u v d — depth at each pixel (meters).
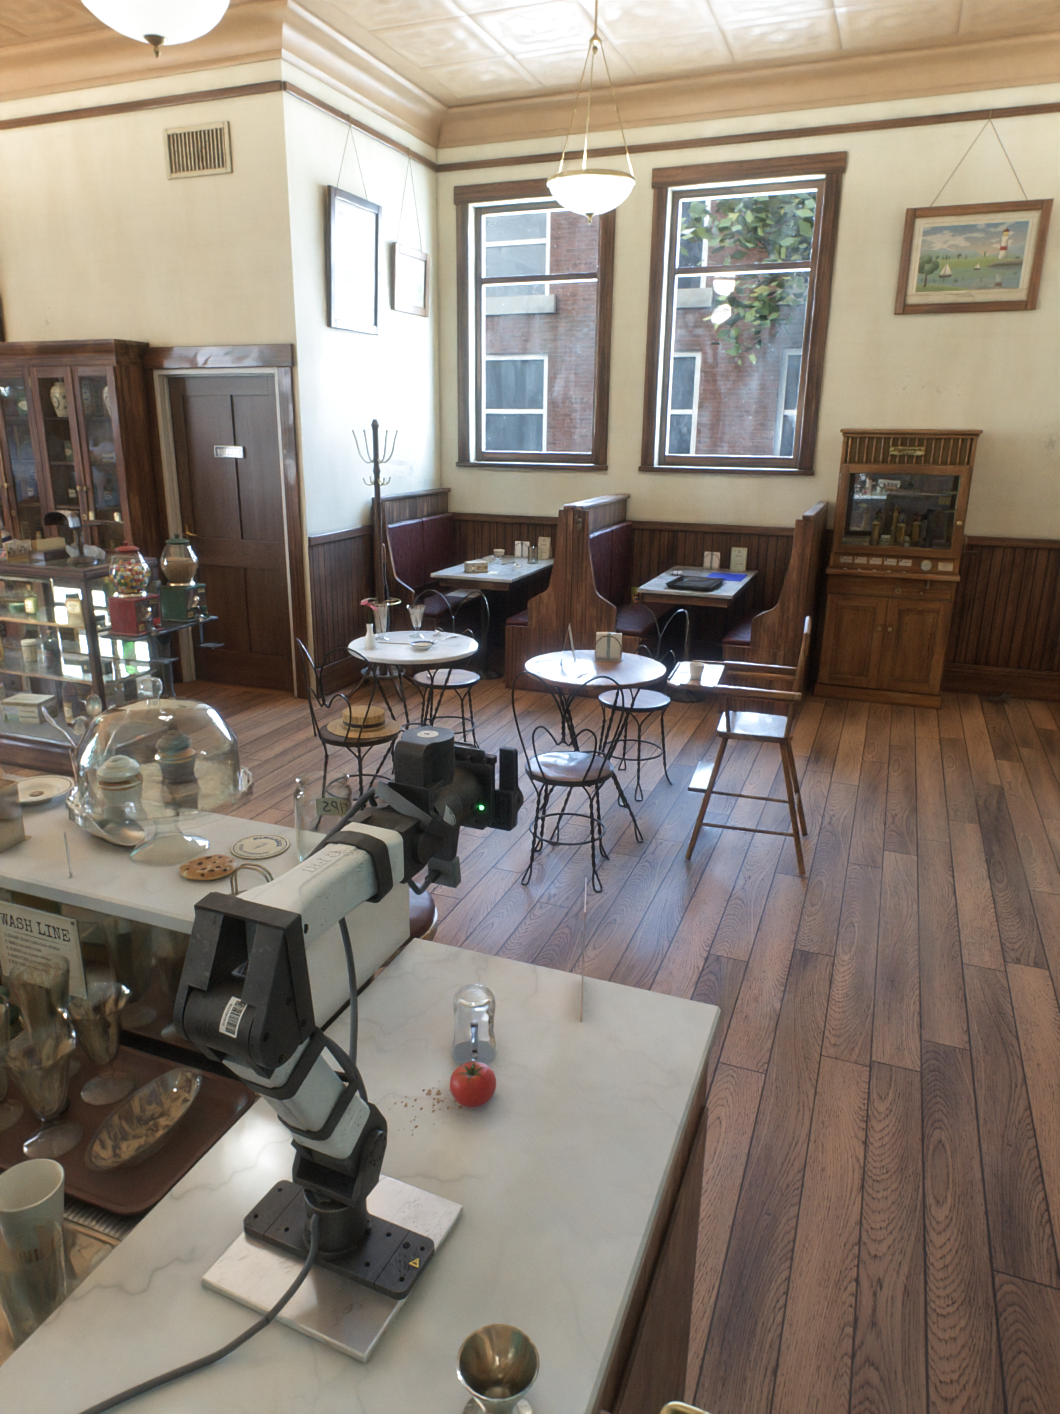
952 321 5.911
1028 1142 2.414
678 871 3.860
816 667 6.782
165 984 1.413
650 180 6.340
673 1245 1.203
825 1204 2.217
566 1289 0.945
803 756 5.207
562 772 3.646
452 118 6.606
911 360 6.053
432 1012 1.386
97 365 5.827
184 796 4.591
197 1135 1.304
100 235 5.860
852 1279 2.023
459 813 1.053
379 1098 1.210
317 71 5.396
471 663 7.159
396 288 6.461
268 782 4.776
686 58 5.594
